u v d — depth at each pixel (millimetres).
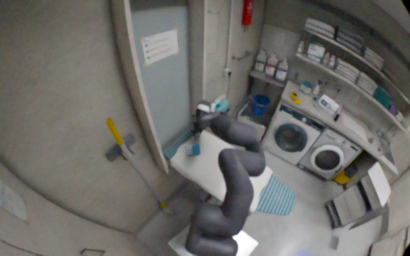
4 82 114
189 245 344
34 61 198
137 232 1226
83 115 449
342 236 917
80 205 546
